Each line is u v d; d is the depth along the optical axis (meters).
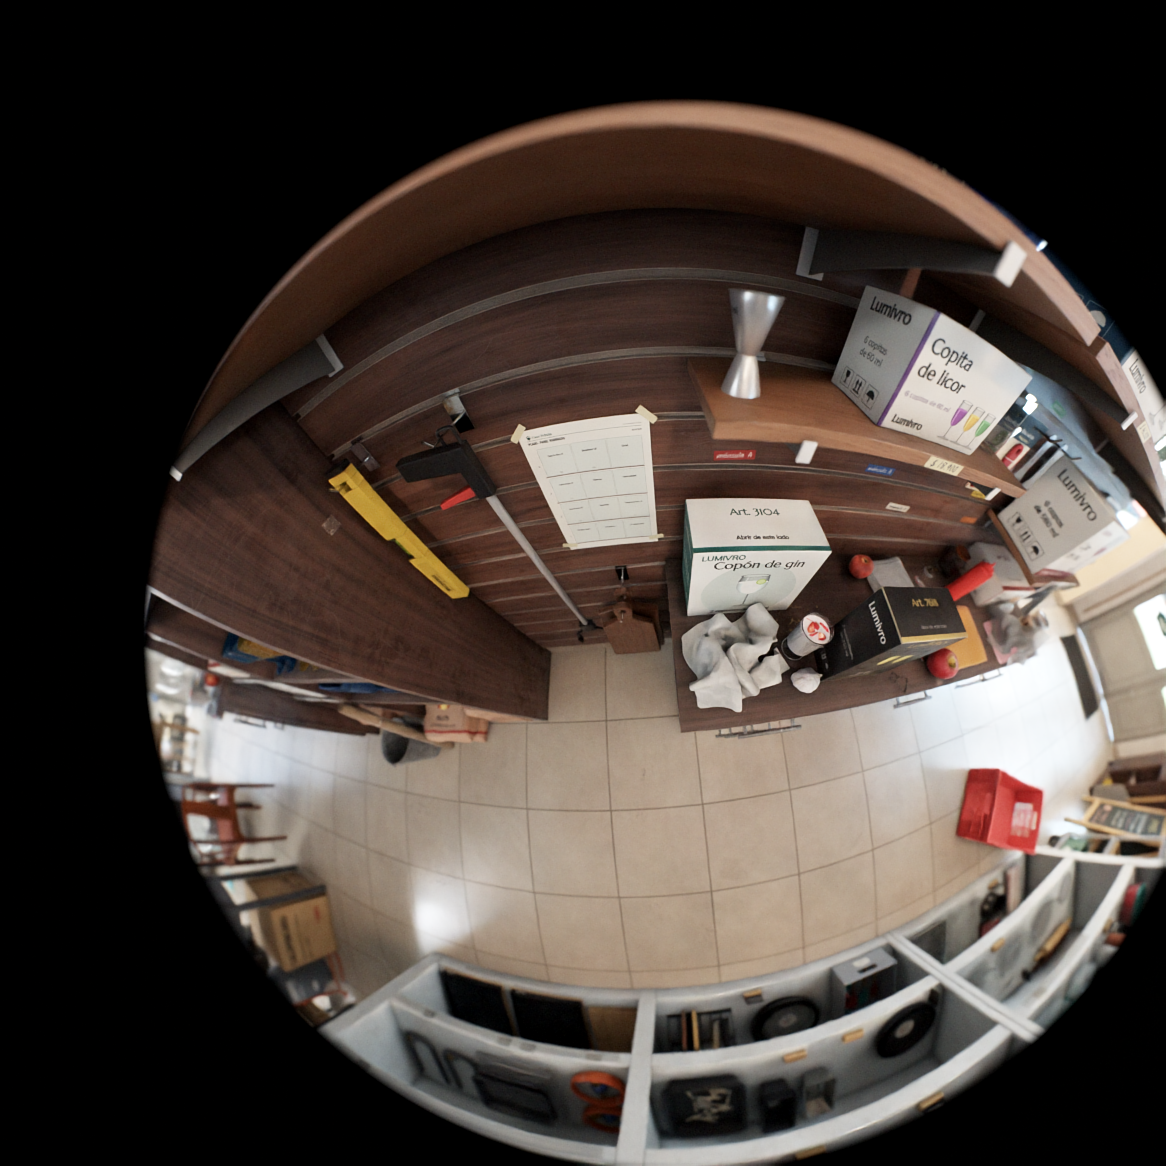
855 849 0.928
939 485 0.439
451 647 0.601
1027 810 0.787
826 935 0.769
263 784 0.669
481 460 0.346
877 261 0.081
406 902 0.719
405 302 0.108
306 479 0.192
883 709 1.180
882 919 0.769
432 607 0.537
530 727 1.138
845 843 0.943
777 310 0.132
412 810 0.929
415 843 0.863
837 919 0.798
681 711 0.530
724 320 0.215
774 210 0.079
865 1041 0.291
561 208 0.068
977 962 0.348
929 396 0.160
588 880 0.890
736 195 0.062
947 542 0.636
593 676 1.238
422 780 0.996
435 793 0.980
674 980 0.704
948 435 0.194
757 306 0.127
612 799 1.033
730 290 0.125
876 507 0.523
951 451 0.207
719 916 0.837
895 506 0.515
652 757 1.106
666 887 0.891
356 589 0.325
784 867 0.917
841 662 0.473
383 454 0.269
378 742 1.042
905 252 0.059
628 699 1.201
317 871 0.632
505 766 1.062
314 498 0.216
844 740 1.128
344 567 0.296
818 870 0.903
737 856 0.944
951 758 1.060
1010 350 0.118
